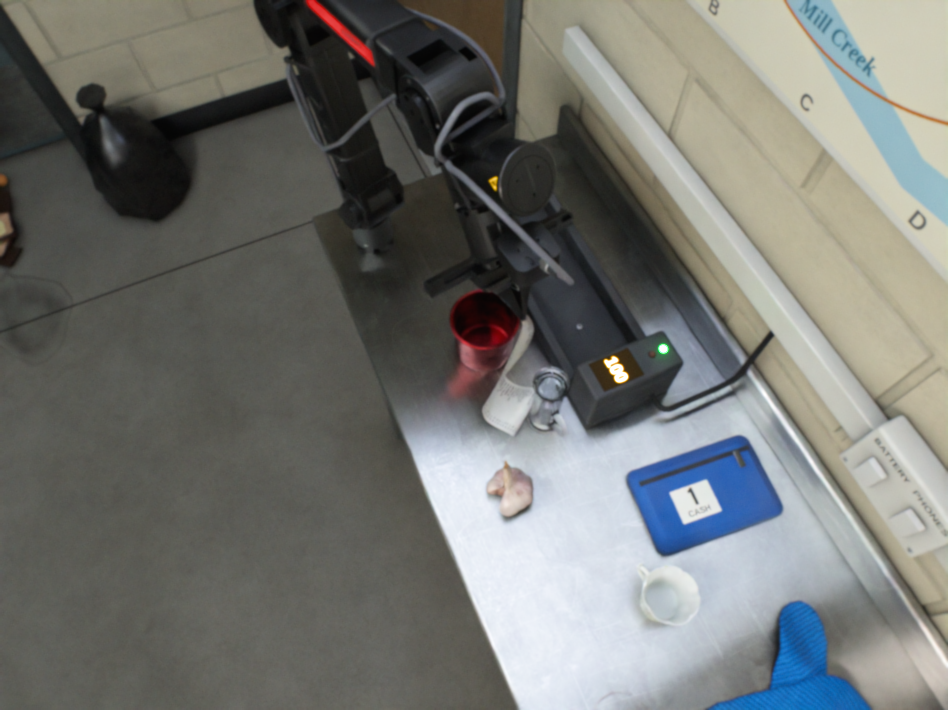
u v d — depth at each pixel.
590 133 1.029
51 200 2.208
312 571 1.650
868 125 0.541
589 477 0.835
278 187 2.225
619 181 0.981
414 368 0.907
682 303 0.926
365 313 0.947
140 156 1.985
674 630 0.751
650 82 0.829
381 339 0.928
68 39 1.906
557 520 0.811
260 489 1.747
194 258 2.092
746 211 0.748
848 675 0.727
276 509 1.722
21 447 1.801
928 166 0.503
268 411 1.850
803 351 0.708
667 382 0.839
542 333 0.882
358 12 0.587
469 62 0.560
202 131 2.349
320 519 1.710
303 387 1.883
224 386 1.886
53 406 1.858
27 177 2.257
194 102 2.254
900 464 0.615
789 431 0.801
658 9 0.757
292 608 1.609
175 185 2.157
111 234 2.139
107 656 1.556
